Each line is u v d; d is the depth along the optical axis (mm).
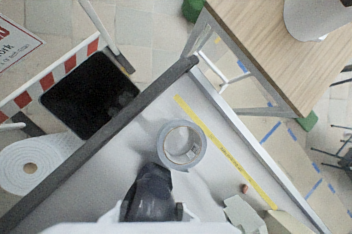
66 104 623
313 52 339
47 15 924
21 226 238
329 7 252
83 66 528
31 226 241
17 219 194
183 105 283
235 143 314
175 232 115
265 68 314
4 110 667
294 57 328
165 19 1084
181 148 288
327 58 350
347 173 1592
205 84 268
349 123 1585
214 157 305
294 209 362
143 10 1048
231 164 315
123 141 263
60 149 575
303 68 336
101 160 257
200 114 292
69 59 692
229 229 127
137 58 1060
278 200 350
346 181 1639
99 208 262
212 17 299
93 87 713
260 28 304
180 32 1115
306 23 290
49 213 245
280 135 1388
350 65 1114
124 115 214
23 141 526
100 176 259
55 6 929
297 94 338
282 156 1411
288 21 309
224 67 1212
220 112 299
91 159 254
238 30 294
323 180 1555
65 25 948
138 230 112
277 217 320
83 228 107
